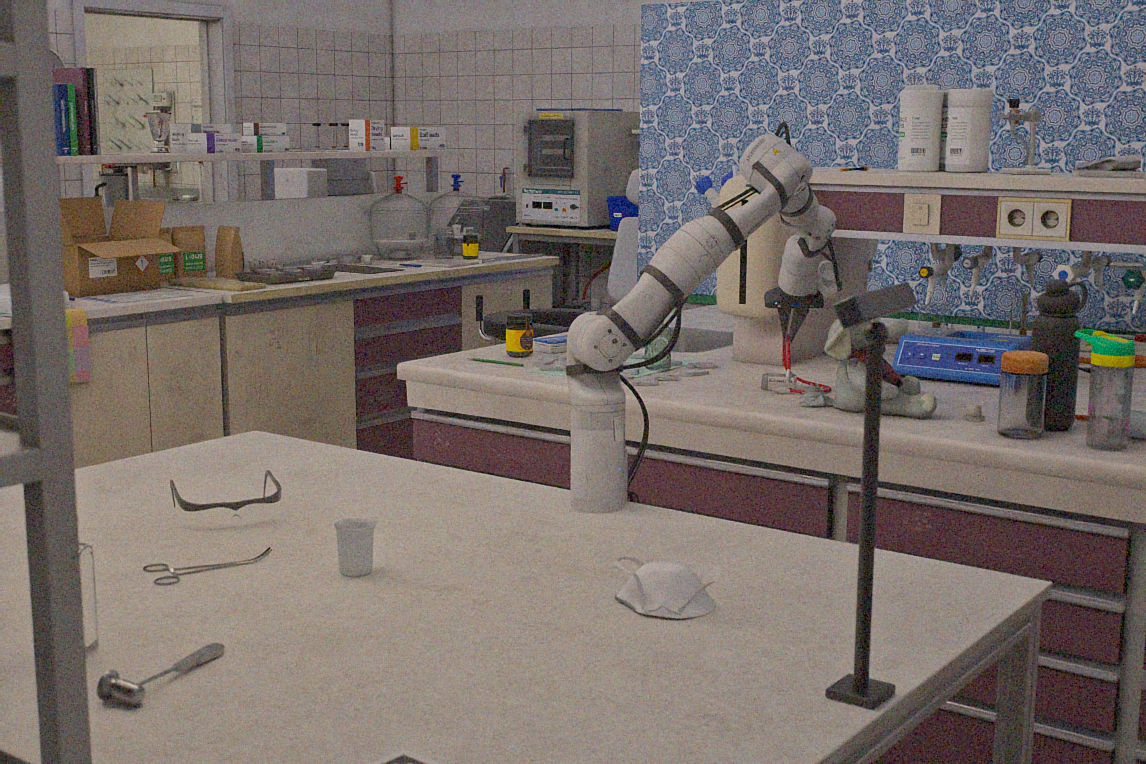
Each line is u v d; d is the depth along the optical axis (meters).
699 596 1.904
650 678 1.672
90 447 4.418
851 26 4.232
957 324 4.103
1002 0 3.955
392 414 5.510
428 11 9.049
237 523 2.314
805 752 1.476
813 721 1.554
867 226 3.252
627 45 8.179
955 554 2.627
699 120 4.587
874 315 1.491
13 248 1.170
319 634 1.812
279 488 2.347
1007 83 3.977
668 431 2.952
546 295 6.182
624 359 2.346
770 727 1.538
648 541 2.225
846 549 2.188
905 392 2.904
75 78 4.868
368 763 1.446
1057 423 2.647
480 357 3.477
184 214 5.354
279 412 5.023
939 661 1.730
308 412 5.135
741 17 4.447
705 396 2.988
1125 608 2.471
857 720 1.557
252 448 2.851
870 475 1.569
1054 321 2.621
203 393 4.747
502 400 3.209
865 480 1.572
